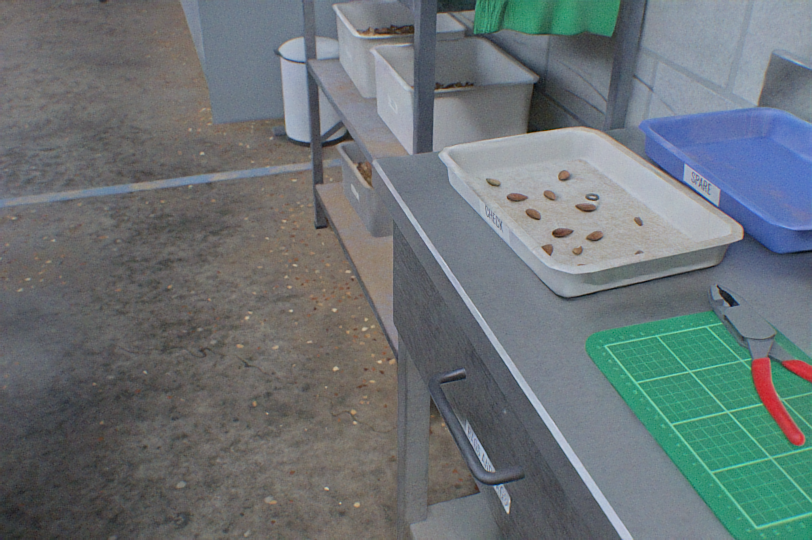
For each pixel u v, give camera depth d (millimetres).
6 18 4651
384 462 1729
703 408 614
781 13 1136
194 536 1559
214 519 1594
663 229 854
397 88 1727
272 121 3367
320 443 1775
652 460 572
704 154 1021
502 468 742
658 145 981
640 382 639
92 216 2647
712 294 727
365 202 2213
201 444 1769
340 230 2263
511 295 749
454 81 1971
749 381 642
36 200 2737
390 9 2239
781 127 1046
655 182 883
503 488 747
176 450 1752
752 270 791
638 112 1515
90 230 2568
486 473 685
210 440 1779
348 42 2091
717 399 623
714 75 1292
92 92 3635
